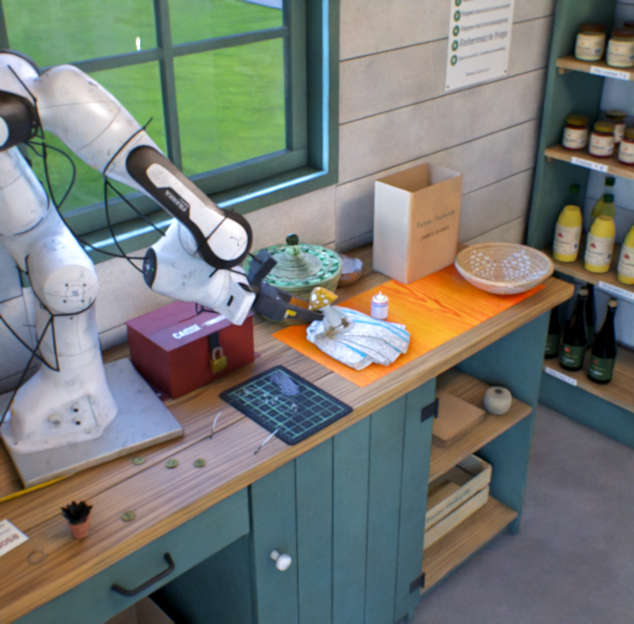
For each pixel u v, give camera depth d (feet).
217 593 6.288
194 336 5.785
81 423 5.312
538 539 8.699
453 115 8.355
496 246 7.542
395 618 7.408
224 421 5.614
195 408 5.743
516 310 6.942
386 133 7.764
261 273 5.107
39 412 5.211
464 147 8.662
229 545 5.859
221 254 4.611
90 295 4.810
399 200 7.051
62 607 4.612
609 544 8.636
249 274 5.182
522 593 8.074
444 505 8.075
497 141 9.031
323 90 7.056
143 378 6.043
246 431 5.519
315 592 6.353
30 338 5.937
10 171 4.533
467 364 8.426
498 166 9.213
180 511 4.876
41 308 4.907
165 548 5.019
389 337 6.286
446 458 7.312
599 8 9.135
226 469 5.185
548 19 8.887
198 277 4.869
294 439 5.430
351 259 7.520
